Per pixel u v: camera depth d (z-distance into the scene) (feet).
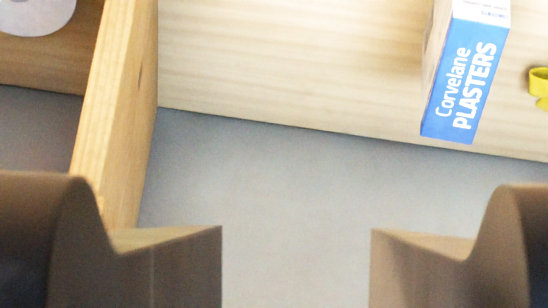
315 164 2.666
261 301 2.479
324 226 2.584
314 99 2.630
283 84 2.608
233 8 2.472
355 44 2.506
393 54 2.514
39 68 2.653
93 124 1.983
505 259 0.325
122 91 2.068
